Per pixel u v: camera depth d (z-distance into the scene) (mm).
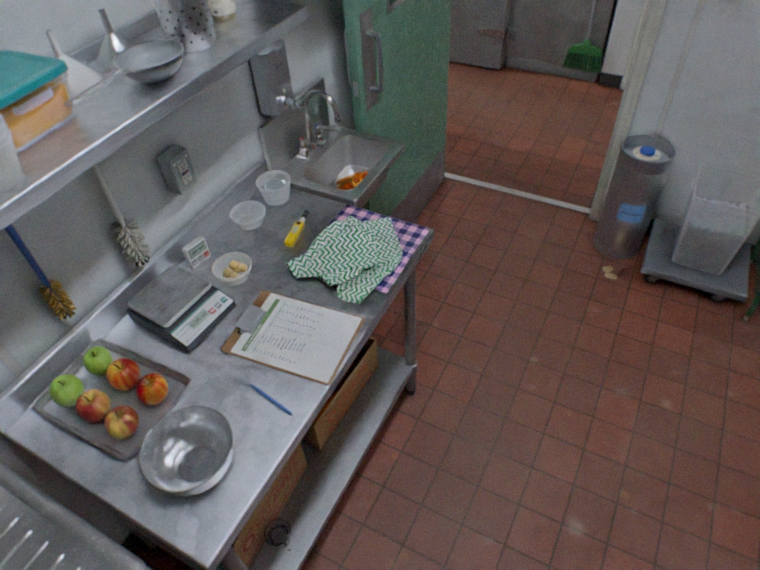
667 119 2494
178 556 1697
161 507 1134
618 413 2197
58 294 1271
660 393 2249
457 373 2380
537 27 4085
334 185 2132
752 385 2246
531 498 1980
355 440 1946
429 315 2619
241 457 1204
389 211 2713
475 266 2831
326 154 2074
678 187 2682
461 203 3201
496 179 3344
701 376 2292
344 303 1508
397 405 2286
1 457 1324
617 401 2236
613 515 1918
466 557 1853
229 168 1773
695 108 2403
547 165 3419
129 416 1221
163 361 1403
